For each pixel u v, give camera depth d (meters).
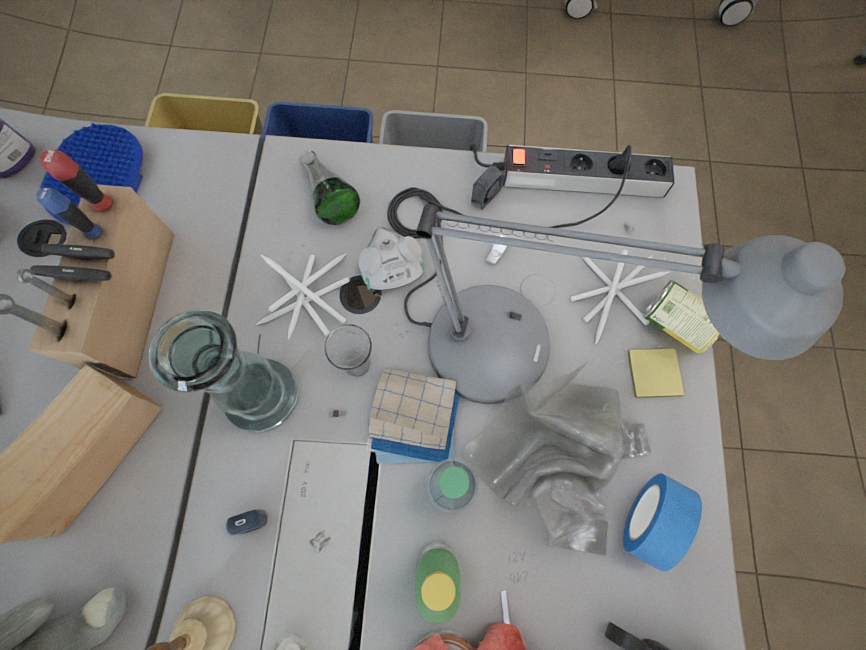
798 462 1.564
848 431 1.599
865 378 1.655
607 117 1.945
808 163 1.909
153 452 0.801
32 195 0.933
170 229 0.921
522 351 0.848
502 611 0.747
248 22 2.033
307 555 0.762
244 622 0.732
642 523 0.770
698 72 2.028
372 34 2.034
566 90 1.978
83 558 0.753
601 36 2.070
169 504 0.778
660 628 0.747
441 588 0.568
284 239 0.922
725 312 0.495
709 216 1.824
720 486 0.812
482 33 2.054
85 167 0.926
